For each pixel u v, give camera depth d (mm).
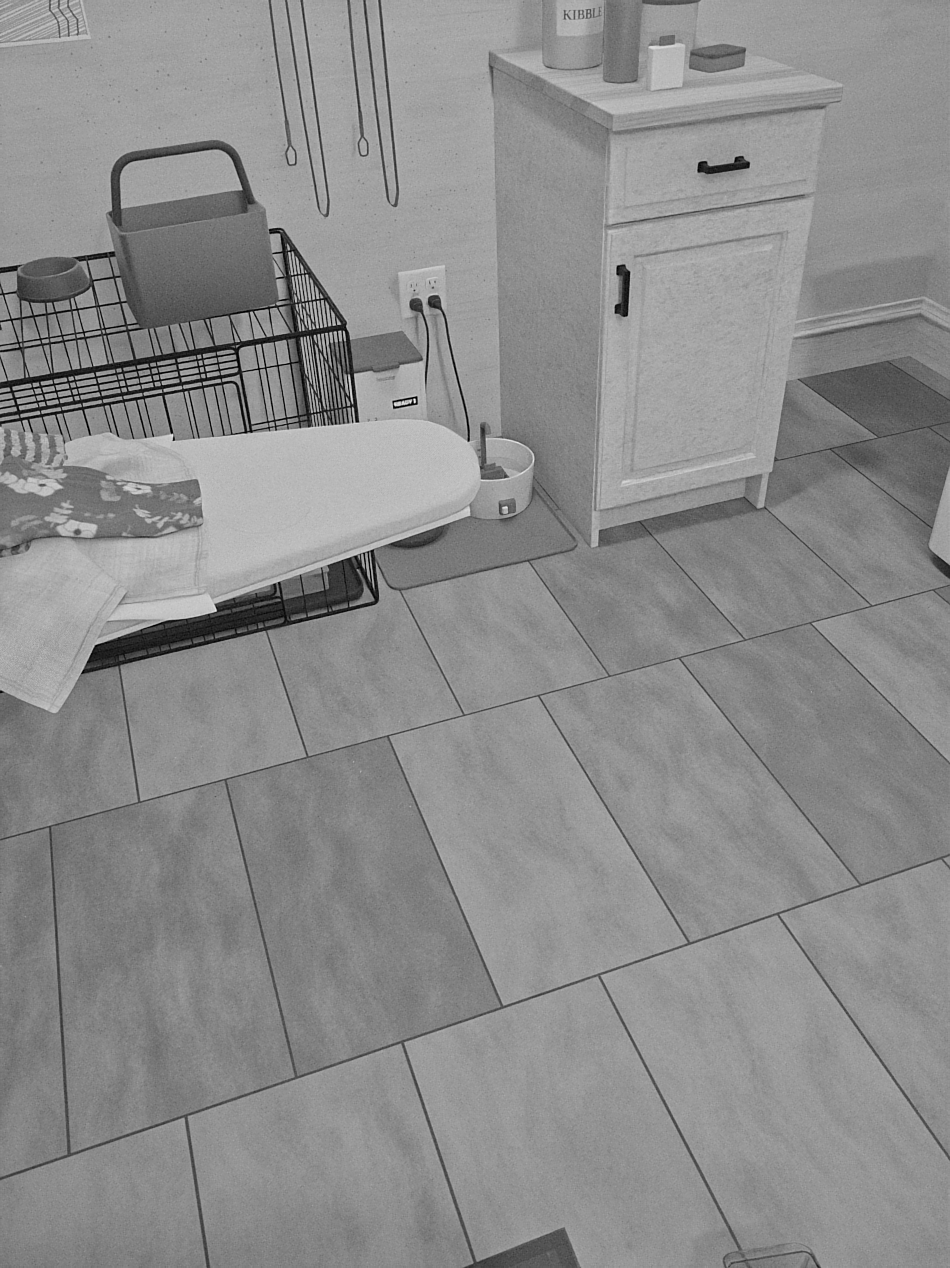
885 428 2833
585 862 1739
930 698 2014
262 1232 1311
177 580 823
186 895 1714
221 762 1945
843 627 2188
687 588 2310
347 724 2012
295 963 1608
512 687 2078
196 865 1761
